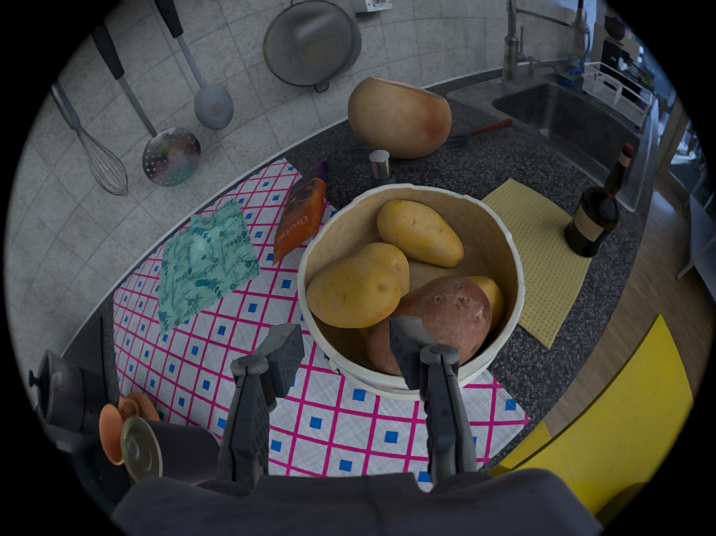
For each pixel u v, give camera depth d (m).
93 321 0.378
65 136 0.177
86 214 0.289
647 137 0.385
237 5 0.235
